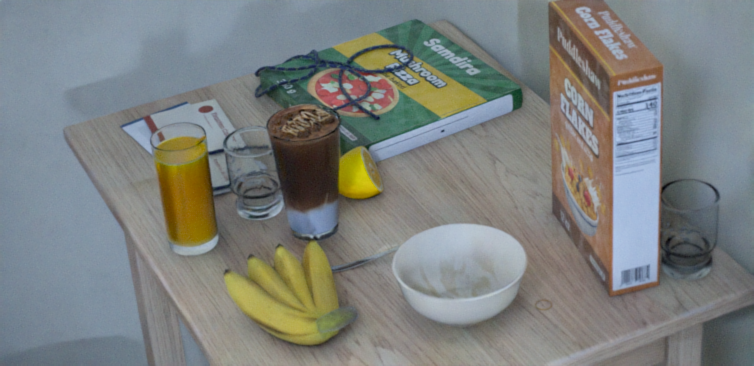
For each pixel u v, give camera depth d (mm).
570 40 1883
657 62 1794
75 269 2709
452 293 1946
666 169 2109
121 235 2718
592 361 1859
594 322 1891
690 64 1984
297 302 1894
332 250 2047
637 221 1884
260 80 2385
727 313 2069
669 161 2096
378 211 2113
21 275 2670
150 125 2327
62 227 2663
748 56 1865
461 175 2171
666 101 2061
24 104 2535
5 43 2475
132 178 2220
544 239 2036
